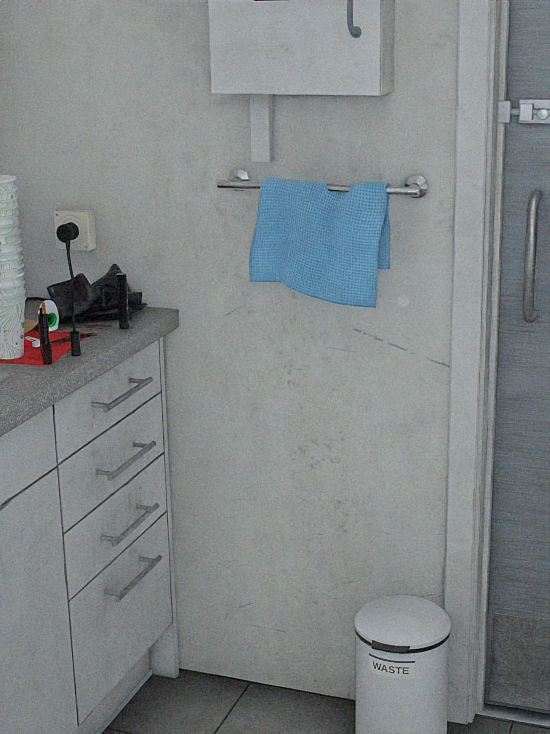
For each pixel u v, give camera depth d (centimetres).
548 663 265.4
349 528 264.8
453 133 232.7
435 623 247.4
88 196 263.7
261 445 266.5
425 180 236.3
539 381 248.2
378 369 251.9
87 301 250.9
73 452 231.5
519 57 231.4
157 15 246.5
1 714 214.6
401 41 231.1
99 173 261.2
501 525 260.1
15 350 227.4
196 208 255.7
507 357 249.1
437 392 248.8
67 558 232.7
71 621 236.3
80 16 252.3
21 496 214.9
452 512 254.0
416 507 257.9
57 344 236.7
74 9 252.4
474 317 240.4
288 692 281.3
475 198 233.6
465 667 263.4
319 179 244.6
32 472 217.8
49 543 225.7
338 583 269.7
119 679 258.8
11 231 220.6
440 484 254.4
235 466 270.3
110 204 262.4
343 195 236.2
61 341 238.3
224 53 232.7
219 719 271.4
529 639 265.4
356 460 259.6
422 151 235.7
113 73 253.4
